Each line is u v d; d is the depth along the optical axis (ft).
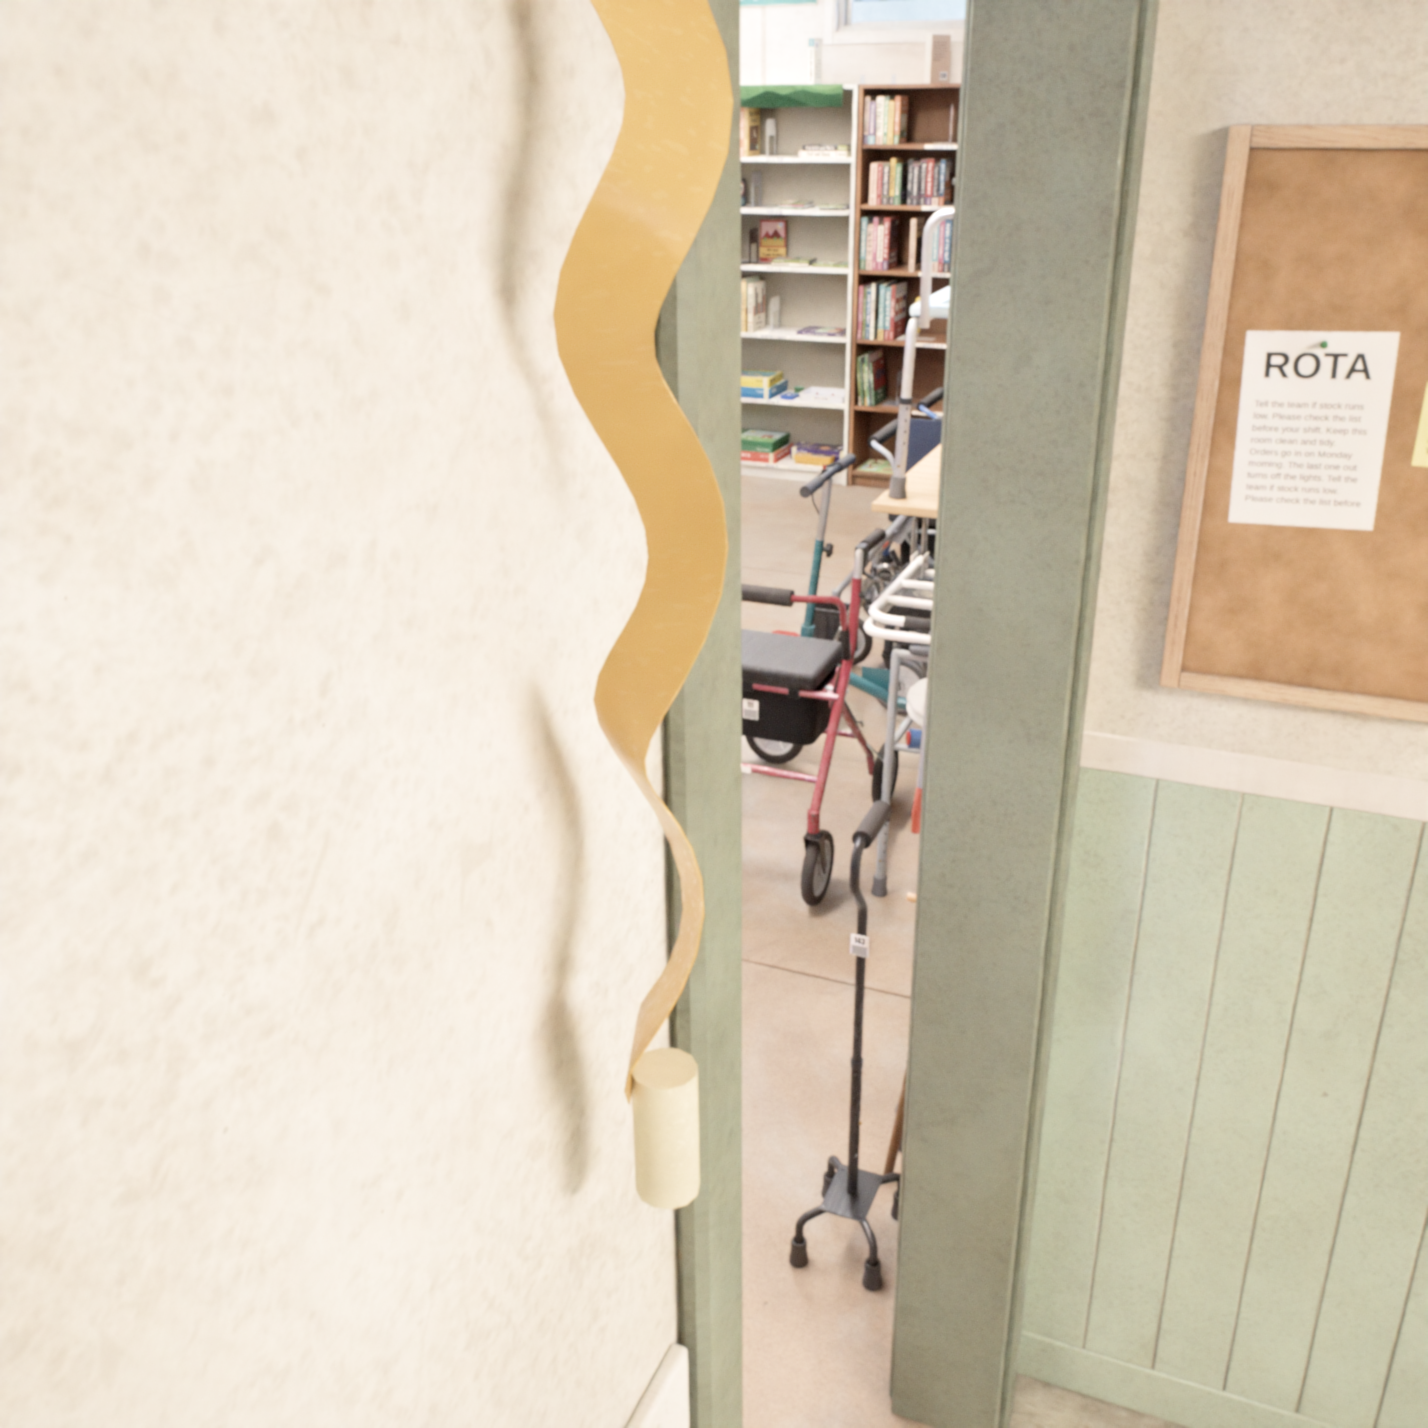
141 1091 1.008
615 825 1.697
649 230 1.208
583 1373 1.861
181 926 1.022
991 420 5.012
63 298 0.846
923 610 12.981
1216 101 4.805
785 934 11.041
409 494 1.204
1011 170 4.678
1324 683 5.335
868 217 21.712
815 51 21.115
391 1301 1.375
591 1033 1.722
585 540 1.516
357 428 1.125
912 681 14.692
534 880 1.523
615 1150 1.849
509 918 1.483
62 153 0.830
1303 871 5.681
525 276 1.325
